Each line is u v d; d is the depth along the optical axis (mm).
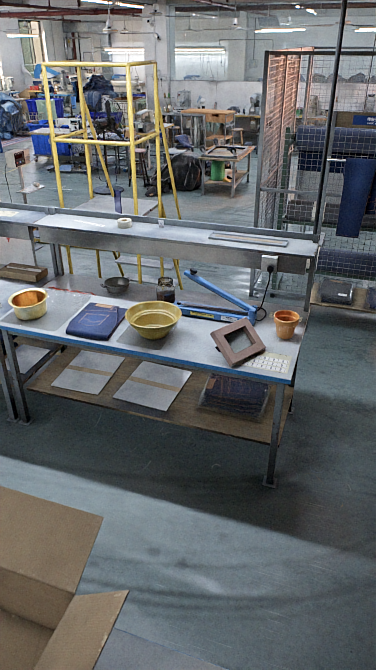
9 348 3079
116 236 3034
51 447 3193
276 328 2797
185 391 3332
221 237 2936
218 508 2768
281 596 2326
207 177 9424
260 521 2691
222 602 2303
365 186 3862
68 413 3484
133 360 3658
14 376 3194
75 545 1432
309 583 2380
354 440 3229
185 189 8585
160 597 2326
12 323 2977
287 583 2382
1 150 11680
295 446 3186
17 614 1548
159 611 2269
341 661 2077
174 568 2454
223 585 2375
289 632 2183
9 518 1506
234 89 11816
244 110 11650
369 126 3876
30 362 3634
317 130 4372
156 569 2450
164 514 2736
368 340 4298
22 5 10001
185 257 2947
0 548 1457
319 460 3078
